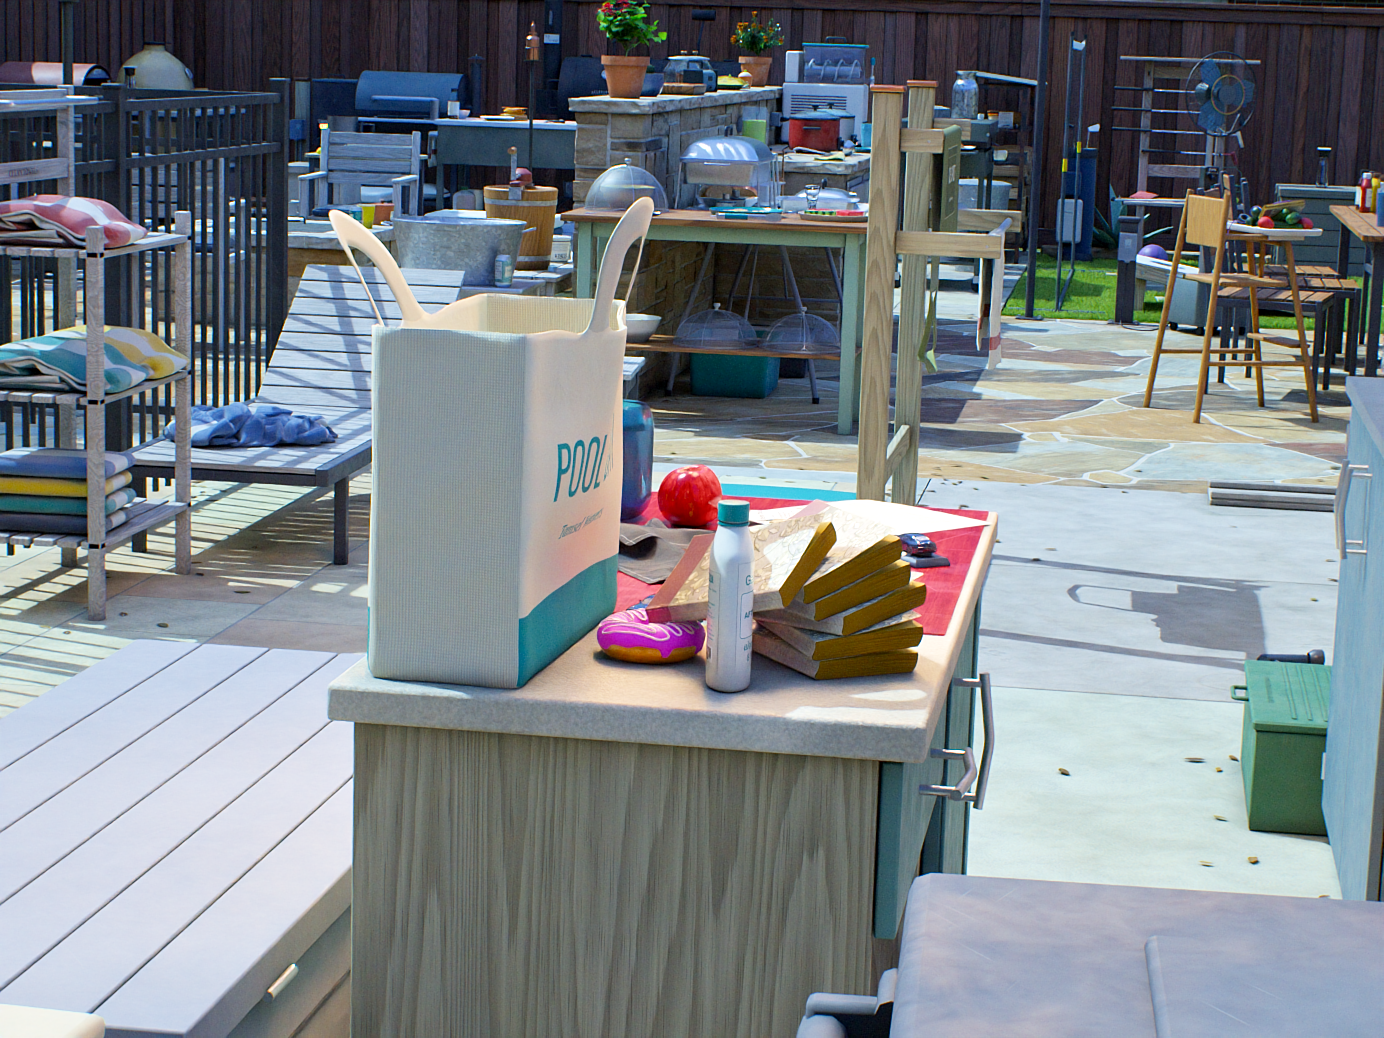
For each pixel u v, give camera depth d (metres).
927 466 9.811
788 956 2.463
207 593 7.212
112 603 7.051
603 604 2.754
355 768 2.499
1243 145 19.073
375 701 2.464
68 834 3.022
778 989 2.469
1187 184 20.286
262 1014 2.708
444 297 8.995
